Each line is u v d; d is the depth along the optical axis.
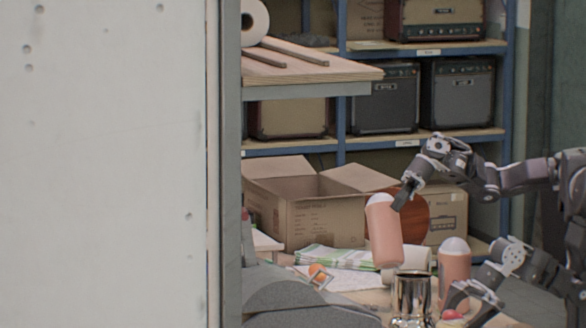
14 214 0.657
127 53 0.662
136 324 0.685
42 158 0.657
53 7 0.648
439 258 3.578
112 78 0.662
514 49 7.489
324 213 4.169
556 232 5.327
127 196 0.673
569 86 7.234
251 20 3.197
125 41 0.661
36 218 0.661
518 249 3.391
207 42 2.737
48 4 0.647
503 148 7.532
